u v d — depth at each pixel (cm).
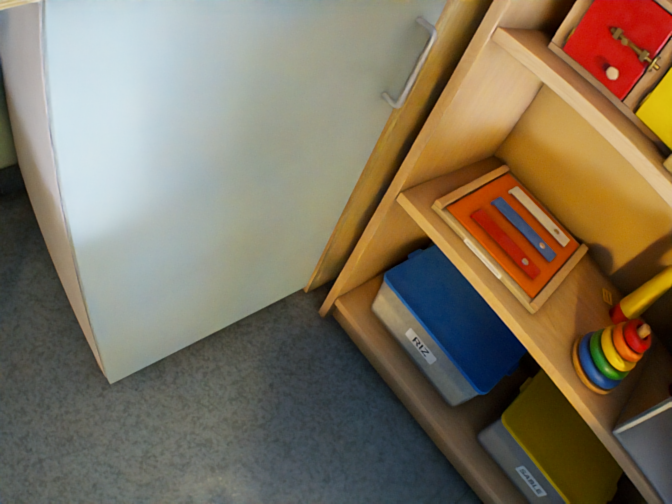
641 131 52.5
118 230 49.8
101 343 65.9
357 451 96.9
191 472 82.9
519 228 82.2
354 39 50.4
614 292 86.1
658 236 76.9
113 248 51.5
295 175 66.6
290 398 99.6
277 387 100.2
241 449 89.2
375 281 114.4
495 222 80.6
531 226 85.4
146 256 57.5
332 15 44.9
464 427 97.5
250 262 79.1
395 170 93.4
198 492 80.9
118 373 77.7
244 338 104.7
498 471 93.1
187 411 90.1
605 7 48.2
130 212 49.0
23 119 54.9
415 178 80.3
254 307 96.7
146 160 44.6
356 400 104.5
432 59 68.0
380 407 105.3
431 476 98.3
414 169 76.7
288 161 62.5
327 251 104.5
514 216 84.0
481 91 68.7
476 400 102.8
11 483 67.5
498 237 78.3
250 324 107.4
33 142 50.0
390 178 95.0
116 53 32.5
